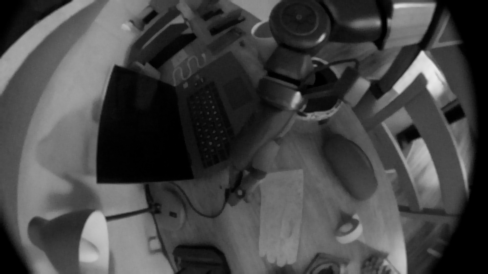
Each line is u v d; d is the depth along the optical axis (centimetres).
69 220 7.2
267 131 15.5
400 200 46.6
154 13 85.0
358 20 7.7
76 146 26.0
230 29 48.8
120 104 27.2
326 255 18.0
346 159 20.3
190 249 28.6
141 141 27.7
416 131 32.9
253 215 27.8
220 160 33.0
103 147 20.1
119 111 26.3
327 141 23.3
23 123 8.4
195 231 31.6
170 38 51.3
